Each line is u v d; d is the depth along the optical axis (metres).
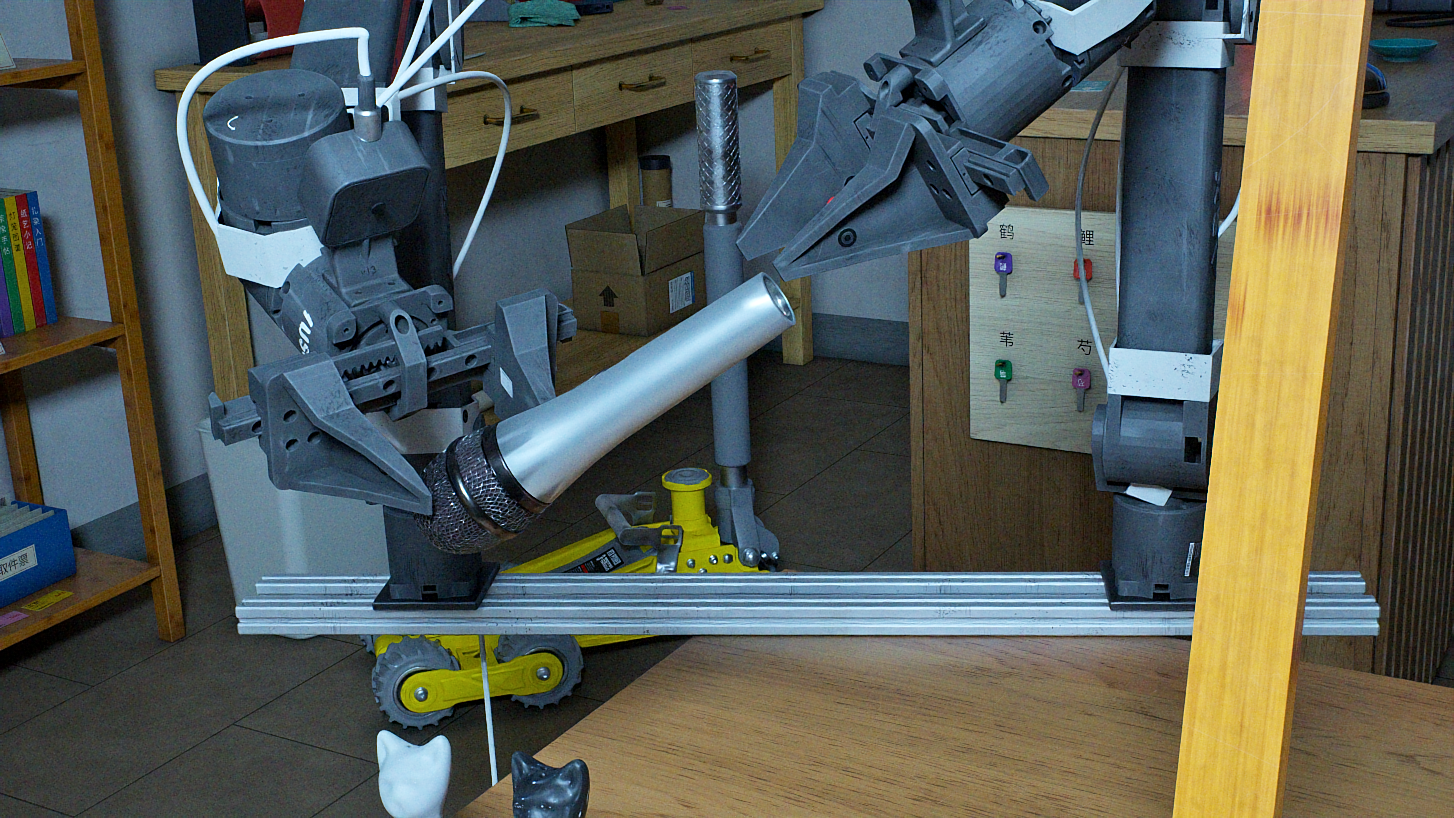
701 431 3.988
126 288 2.869
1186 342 1.082
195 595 3.231
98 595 2.893
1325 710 1.050
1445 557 2.498
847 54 4.245
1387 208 1.992
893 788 0.987
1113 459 1.108
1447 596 2.541
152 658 2.985
